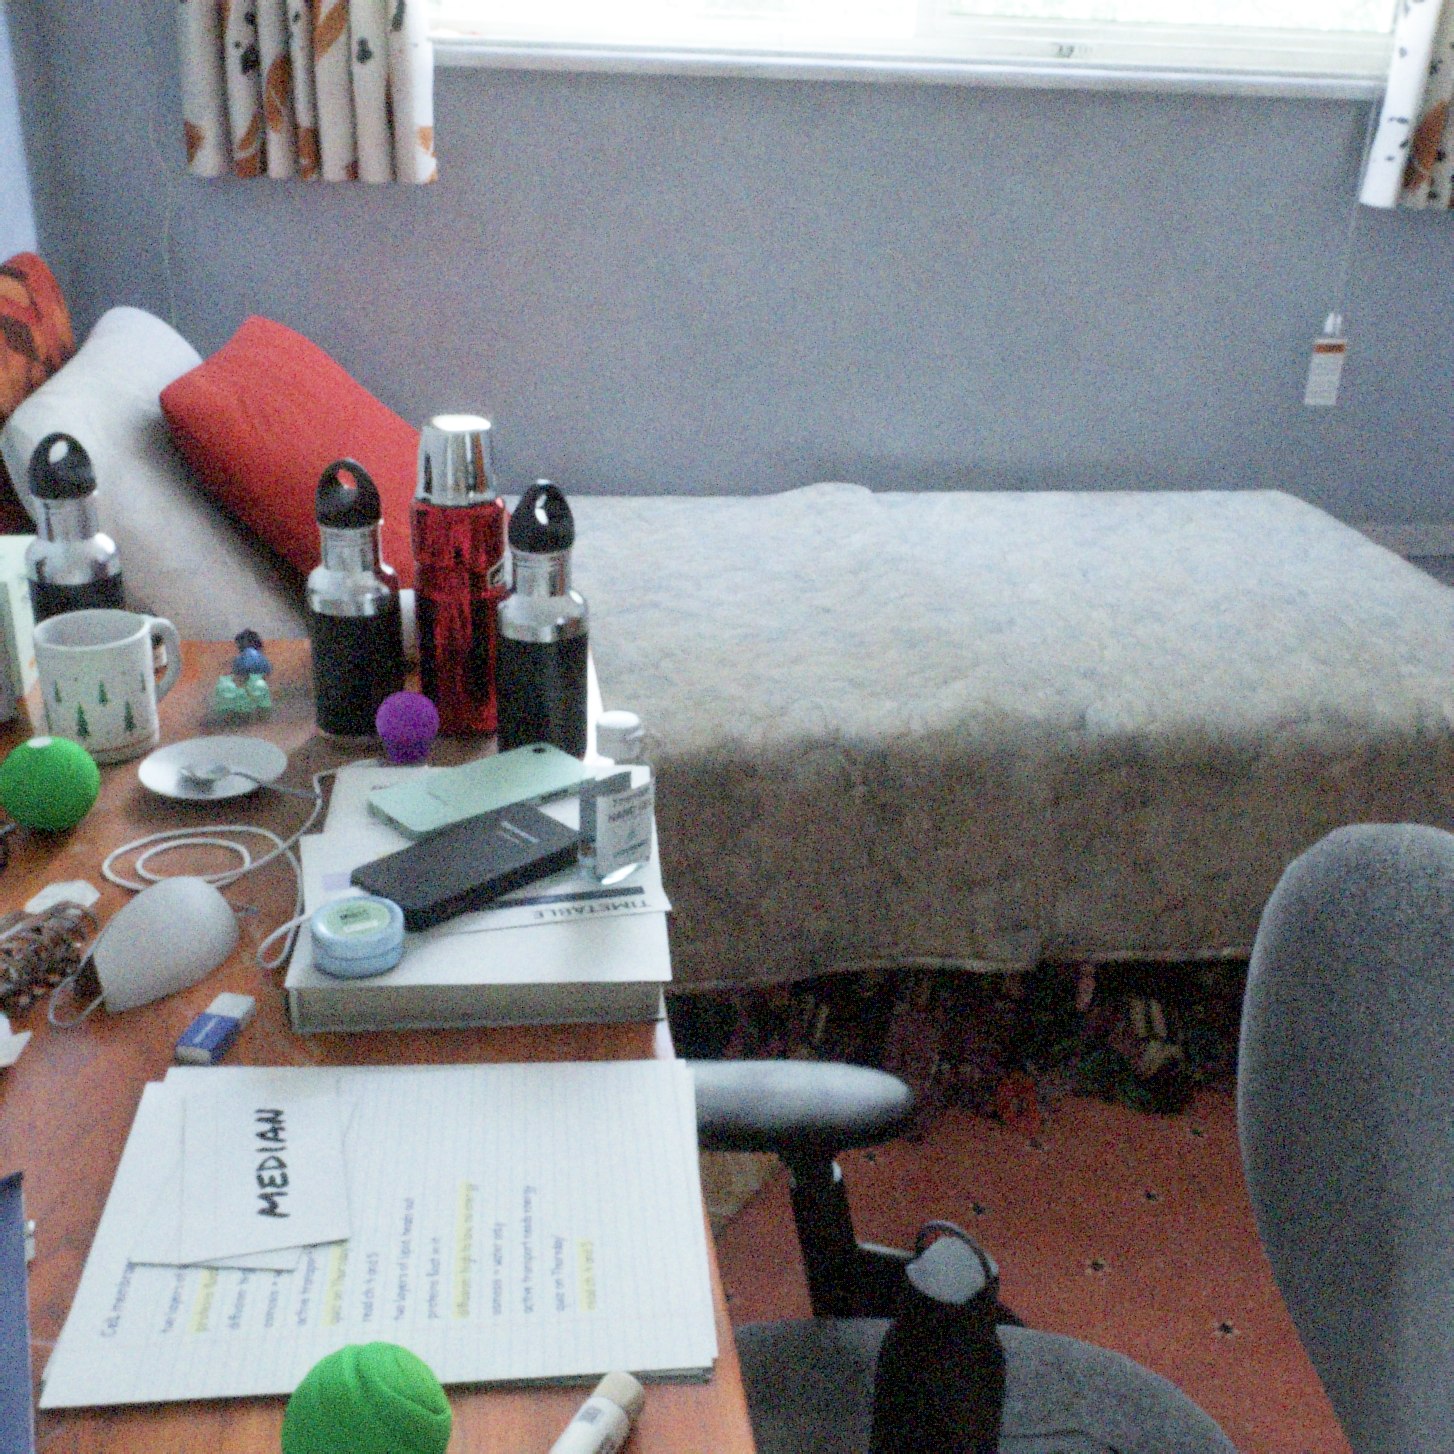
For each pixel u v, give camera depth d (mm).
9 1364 682
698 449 2832
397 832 1067
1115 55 2738
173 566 1808
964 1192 1918
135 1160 803
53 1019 914
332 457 1979
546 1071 883
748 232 2692
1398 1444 851
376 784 1131
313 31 2378
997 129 2685
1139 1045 2061
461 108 2545
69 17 2409
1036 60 2610
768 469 2867
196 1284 729
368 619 1208
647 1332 715
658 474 2839
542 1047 912
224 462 1862
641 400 2781
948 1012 2087
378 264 2622
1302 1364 1694
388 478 2071
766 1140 1132
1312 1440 1603
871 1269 1199
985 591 2369
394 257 2621
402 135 2442
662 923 977
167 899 955
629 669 2041
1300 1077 951
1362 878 900
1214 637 2231
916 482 2920
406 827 1057
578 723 1213
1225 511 2803
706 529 2589
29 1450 641
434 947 943
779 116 2623
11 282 1986
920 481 2920
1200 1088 2114
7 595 1283
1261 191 2798
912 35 2682
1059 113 2690
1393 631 2283
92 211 2524
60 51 2426
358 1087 863
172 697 1331
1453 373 2995
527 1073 880
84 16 2412
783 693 1988
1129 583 2430
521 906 987
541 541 1150
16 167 2264
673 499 2734
